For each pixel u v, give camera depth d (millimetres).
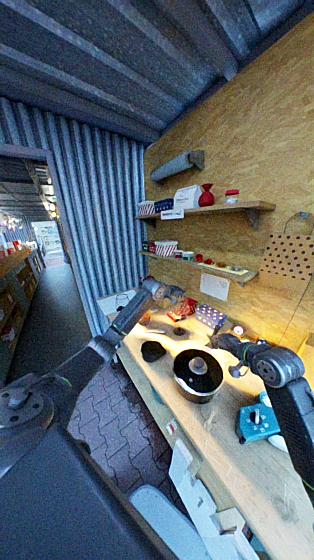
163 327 842
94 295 1345
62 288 3667
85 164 955
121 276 1442
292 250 499
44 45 456
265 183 533
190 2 356
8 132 699
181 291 634
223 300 862
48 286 3849
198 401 421
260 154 517
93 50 487
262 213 573
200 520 427
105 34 436
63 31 428
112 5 370
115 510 61
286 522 236
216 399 463
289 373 230
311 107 377
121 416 1085
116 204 1169
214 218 768
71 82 600
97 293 1341
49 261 7223
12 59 488
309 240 452
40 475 72
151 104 737
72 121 828
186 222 943
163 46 477
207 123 641
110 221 1191
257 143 513
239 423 367
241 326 800
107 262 1299
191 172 799
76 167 934
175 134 807
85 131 882
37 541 53
